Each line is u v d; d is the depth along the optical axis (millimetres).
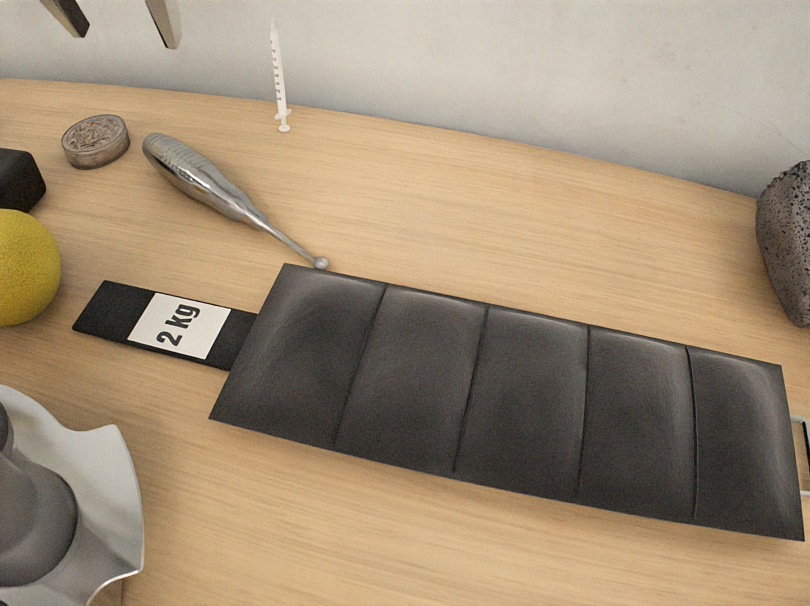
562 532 265
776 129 398
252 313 335
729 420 274
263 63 477
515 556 258
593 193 422
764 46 355
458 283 361
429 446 272
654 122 428
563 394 282
